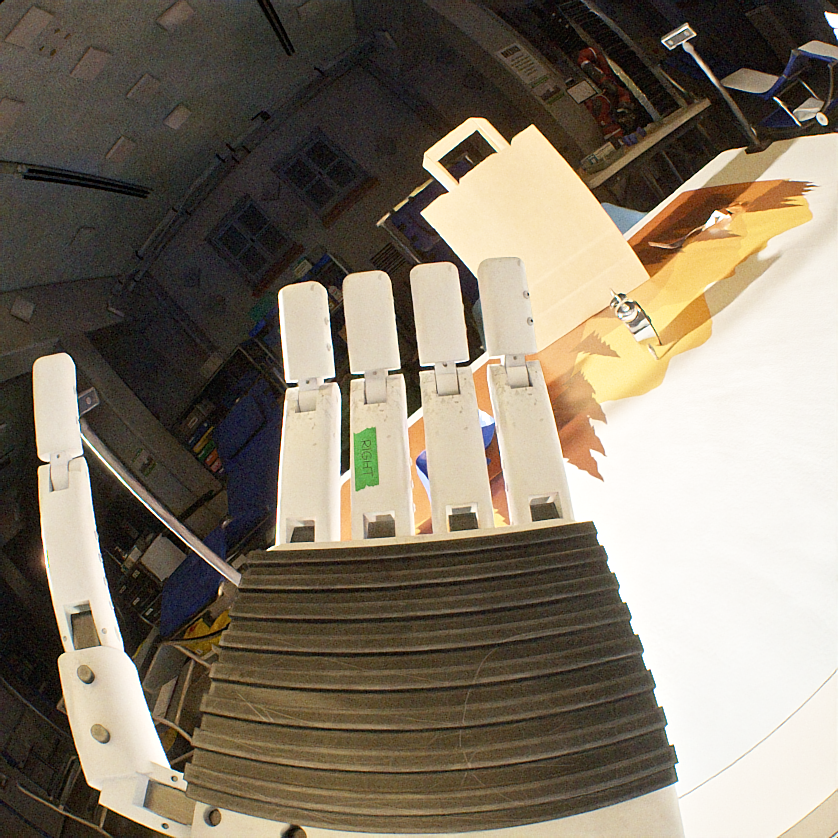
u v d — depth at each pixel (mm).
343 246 6000
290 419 116
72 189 2716
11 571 4827
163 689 1590
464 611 67
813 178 322
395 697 55
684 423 303
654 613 208
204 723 50
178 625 1237
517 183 528
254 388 2449
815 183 314
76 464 87
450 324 116
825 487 159
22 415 4905
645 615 212
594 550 73
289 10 2700
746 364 281
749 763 93
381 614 68
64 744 3240
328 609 70
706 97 4937
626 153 1688
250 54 3087
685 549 224
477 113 4832
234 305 6201
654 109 2383
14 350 2665
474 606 67
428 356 117
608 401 412
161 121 3063
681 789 109
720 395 287
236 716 51
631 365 424
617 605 62
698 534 223
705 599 187
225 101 3648
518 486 101
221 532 1344
